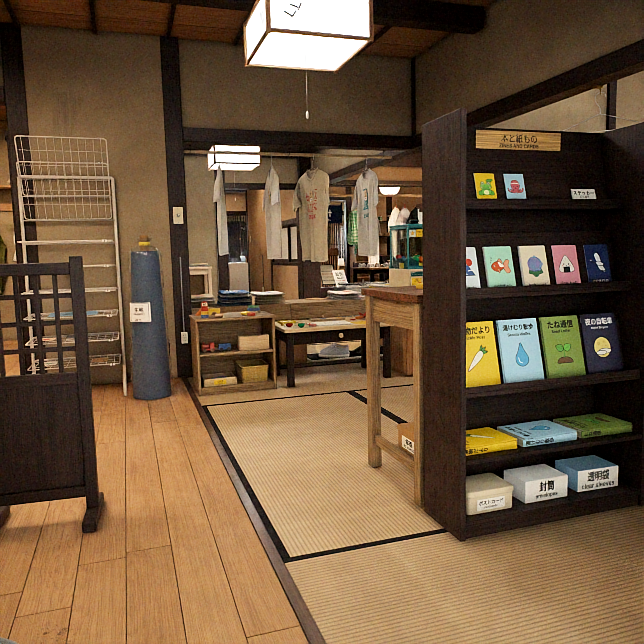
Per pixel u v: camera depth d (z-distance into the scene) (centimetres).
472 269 190.9
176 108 426.0
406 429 223.8
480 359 189.5
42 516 209.5
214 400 371.8
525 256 197.8
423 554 176.7
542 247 200.4
